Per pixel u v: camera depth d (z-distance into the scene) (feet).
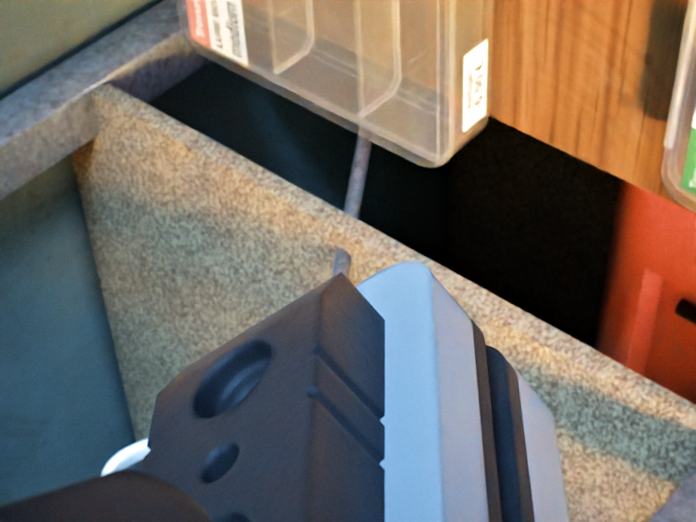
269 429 0.272
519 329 2.007
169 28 2.588
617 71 2.057
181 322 2.724
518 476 0.303
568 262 3.669
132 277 2.762
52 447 3.033
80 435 3.091
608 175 3.391
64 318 2.878
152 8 2.639
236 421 0.283
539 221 3.658
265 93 3.066
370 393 0.294
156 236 2.598
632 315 2.946
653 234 2.771
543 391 2.044
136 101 2.441
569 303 3.759
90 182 2.660
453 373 0.302
